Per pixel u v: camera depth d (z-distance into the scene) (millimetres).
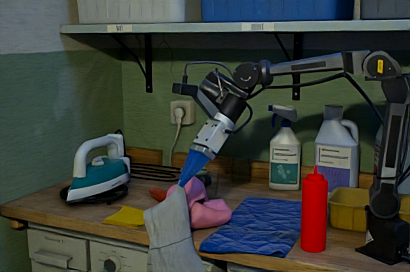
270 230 1306
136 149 1995
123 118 2043
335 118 1519
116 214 1410
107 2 1607
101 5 1619
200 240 1251
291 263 1143
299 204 1499
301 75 1697
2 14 1476
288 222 1360
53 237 1507
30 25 1574
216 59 1819
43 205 1512
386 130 1101
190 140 1925
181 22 1535
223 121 1168
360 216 1280
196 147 1179
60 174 1744
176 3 1513
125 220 1364
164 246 1157
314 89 1686
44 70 1639
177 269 1156
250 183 1715
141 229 1323
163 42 1901
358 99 1630
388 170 1111
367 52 1066
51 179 1708
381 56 1058
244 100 1194
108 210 1466
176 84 1136
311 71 1125
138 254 1386
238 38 1768
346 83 1637
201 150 1153
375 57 1062
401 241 1122
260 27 1382
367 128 1635
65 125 1746
